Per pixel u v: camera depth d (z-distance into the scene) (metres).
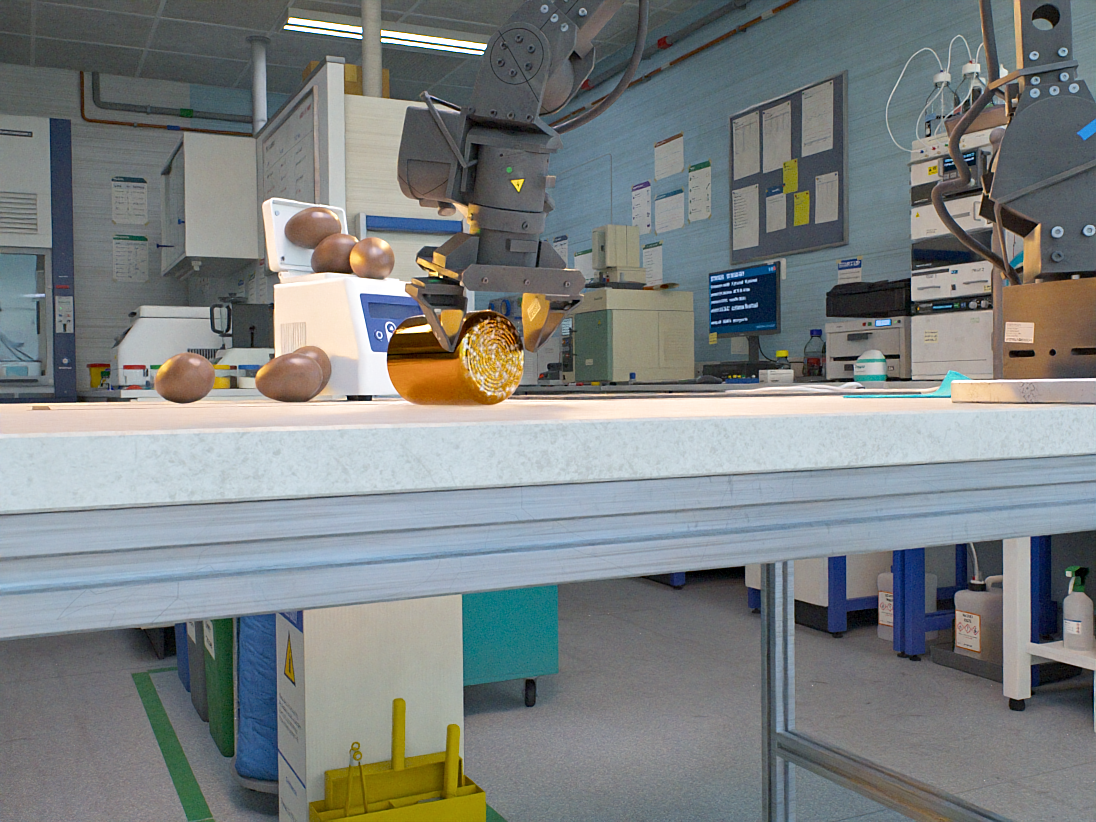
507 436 0.469
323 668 1.932
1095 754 2.606
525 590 2.950
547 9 0.830
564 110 7.140
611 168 6.530
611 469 0.493
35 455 0.387
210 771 2.555
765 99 5.220
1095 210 0.714
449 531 0.480
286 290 1.470
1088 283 0.711
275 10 5.752
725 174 5.527
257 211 5.005
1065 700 3.051
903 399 1.010
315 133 3.952
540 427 0.476
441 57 6.587
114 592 0.409
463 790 1.979
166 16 5.825
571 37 0.826
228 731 2.643
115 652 3.736
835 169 4.764
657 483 0.516
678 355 5.446
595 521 0.513
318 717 1.930
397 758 1.918
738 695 3.135
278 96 7.353
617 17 5.914
